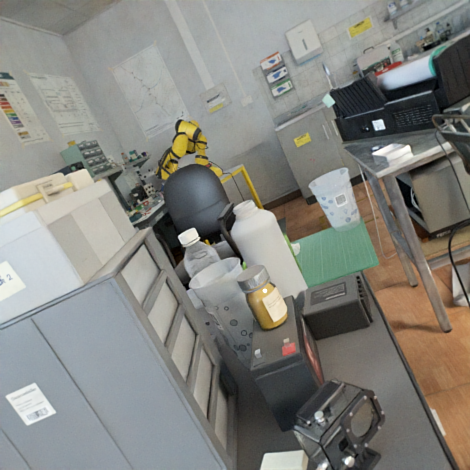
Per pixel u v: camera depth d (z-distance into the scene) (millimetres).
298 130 4012
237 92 4577
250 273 532
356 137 2107
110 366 421
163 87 4642
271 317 528
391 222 1947
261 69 4468
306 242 1056
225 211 2415
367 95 1850
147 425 440
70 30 4544
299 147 4063
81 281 390
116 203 538
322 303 634
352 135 2132
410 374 494
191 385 460
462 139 706
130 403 433
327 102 2128
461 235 1616
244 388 618
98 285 396
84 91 4574
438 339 1641
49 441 448
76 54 4638
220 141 4768
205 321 905
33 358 419
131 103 4737
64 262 384
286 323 538
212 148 4804
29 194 393
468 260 2047
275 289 533
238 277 539
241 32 4382
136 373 423
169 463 454
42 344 415
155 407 434
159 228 4951
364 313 606
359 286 645
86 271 403
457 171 1551
